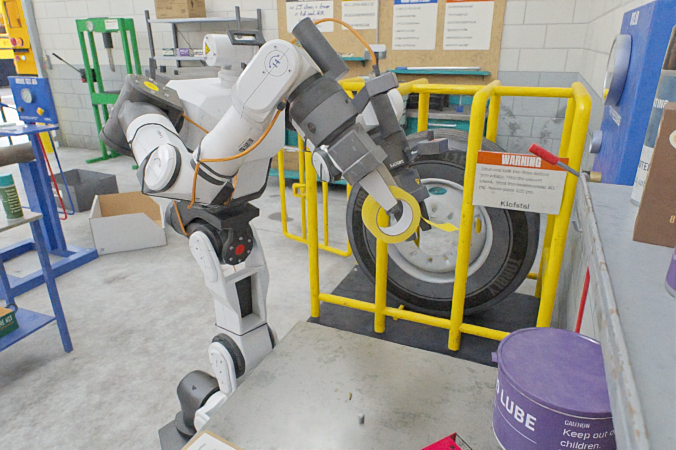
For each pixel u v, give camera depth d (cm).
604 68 228.5
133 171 577.9
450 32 444.7
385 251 230.3
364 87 66.3
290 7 499.1
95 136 689.2
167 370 225.1
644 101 91.4
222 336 133.1
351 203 261.9
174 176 72.7
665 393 26.2
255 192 119.0
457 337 230.2
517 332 75.9
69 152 682.2
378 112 82.8
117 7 592.4
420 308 267.5
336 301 252.7
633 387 24.9
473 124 191.6
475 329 225.4
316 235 244.2
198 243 122.2
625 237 47.0
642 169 54.8
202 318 267.5
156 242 361.4
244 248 127.1
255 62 64.3
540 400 61.9
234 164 72.9
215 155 71.2
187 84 104.0
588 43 351.9
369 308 245.6
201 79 110.0
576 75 417.9
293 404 80.3
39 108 285.8
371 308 245.2
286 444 72.3
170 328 258.3
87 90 663.2
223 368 131.3
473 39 438.9
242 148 71.8
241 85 65.5
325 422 76.4
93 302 284.9
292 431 74.7
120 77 630.5
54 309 229.0
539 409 62.9
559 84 425.7
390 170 86.6
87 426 192.4
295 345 95.9
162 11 520.7
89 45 632.7
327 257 342.5
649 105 91.3
